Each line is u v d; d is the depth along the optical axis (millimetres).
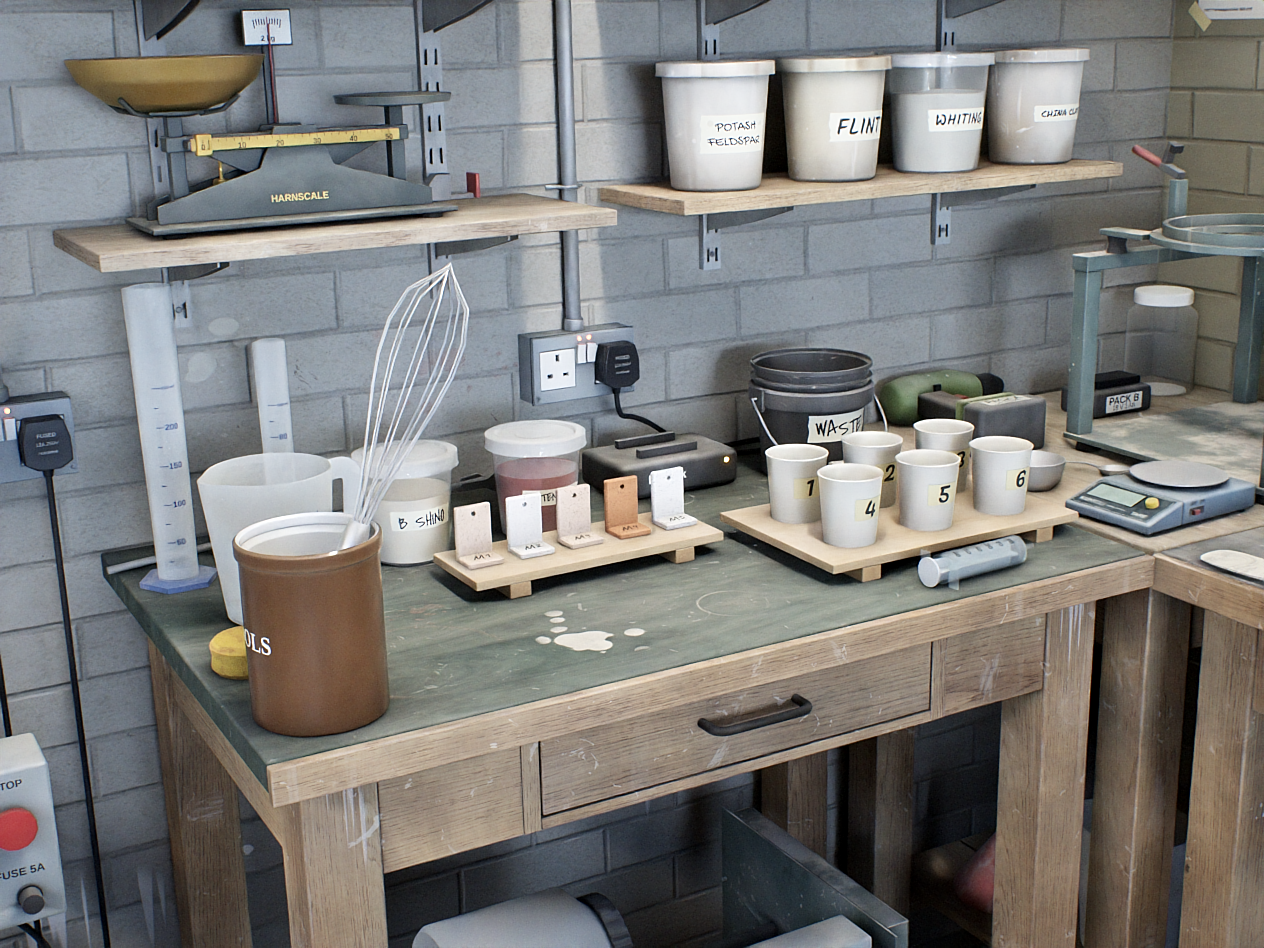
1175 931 2230
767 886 2138
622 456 2022
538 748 1495
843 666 1647
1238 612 1677
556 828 2255
